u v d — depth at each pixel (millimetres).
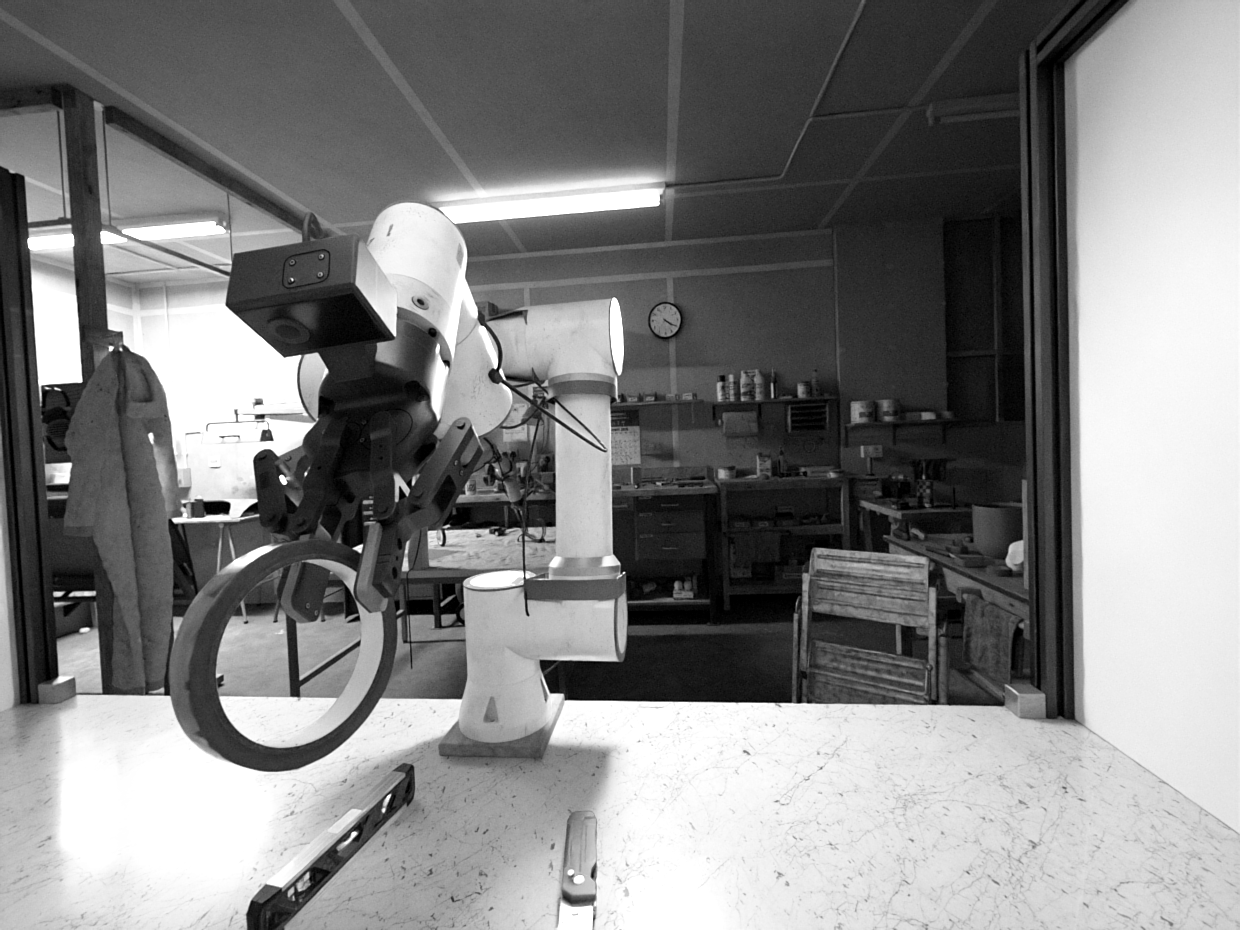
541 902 530
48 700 1024
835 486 3855
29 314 1035
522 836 621
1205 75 582
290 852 613
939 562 1761
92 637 3984
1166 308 638
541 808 667
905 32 2141
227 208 3381
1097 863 547
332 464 295
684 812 649
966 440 4051
